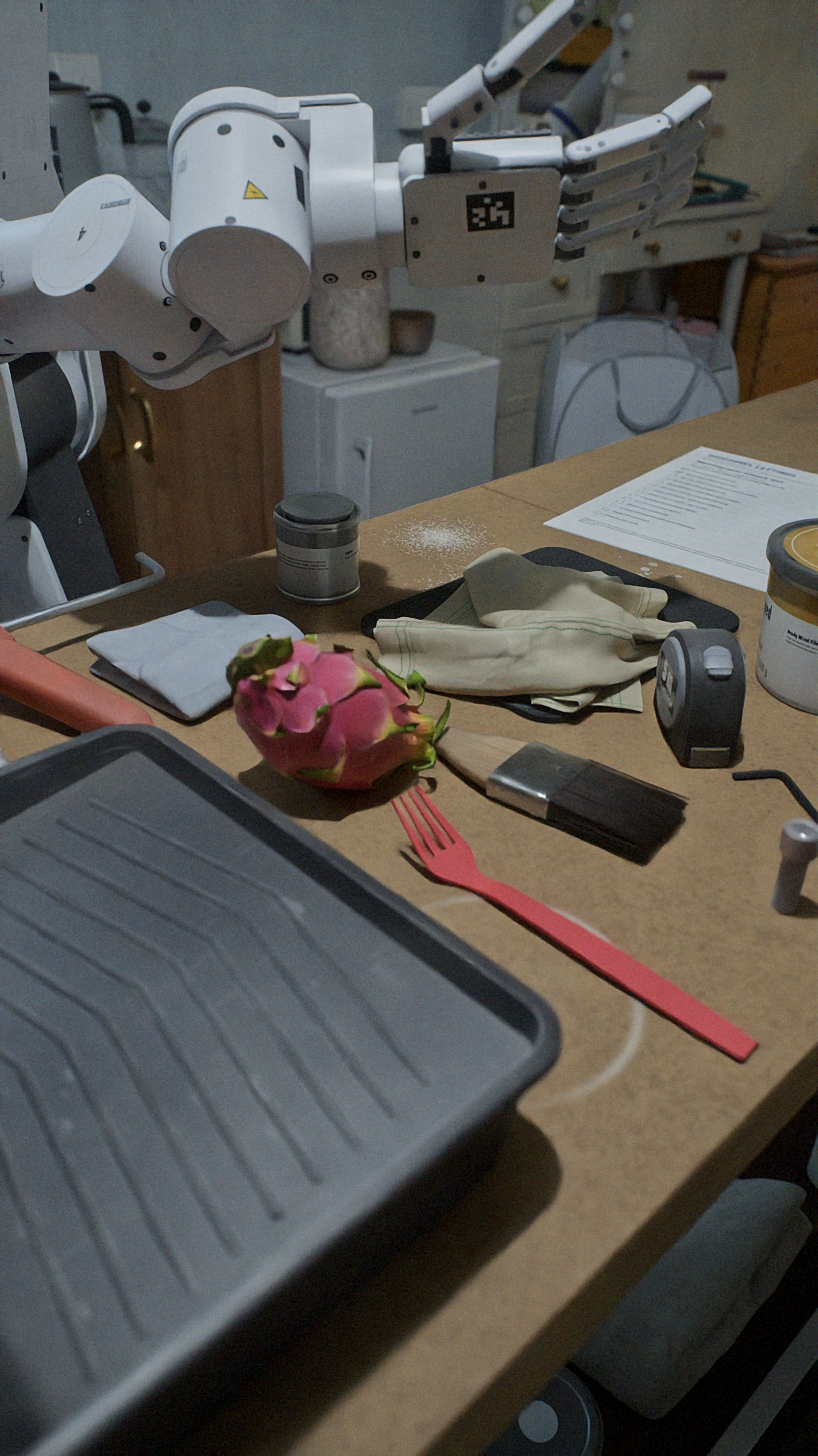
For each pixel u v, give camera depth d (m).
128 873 0.471
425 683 0.636
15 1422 0.308
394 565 0.874
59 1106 0.382
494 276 0.638
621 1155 0.416
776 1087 0.447
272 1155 0.362
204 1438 0.328
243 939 0.437
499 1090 0.358
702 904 0.539
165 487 2.081
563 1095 0.438
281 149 0.597
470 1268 0.375
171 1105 0.379
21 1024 0.411
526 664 0.676
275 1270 0.303
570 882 0.550
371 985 0.414
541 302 2.579
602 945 0.502
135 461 2.005
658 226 2.757
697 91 0.588
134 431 1.980
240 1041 0.398
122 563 2.071
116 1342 0.318
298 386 2.227
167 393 2.006
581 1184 0.405
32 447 0.946
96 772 0.528
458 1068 0.383
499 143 0.577
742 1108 0.436
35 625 0.766
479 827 0.586
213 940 0.436
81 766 0.526
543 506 0.998
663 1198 0.401
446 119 0.550
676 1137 0.423
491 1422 0.360
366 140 0.593
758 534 0.954
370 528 0.939
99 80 2.093
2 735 0.646
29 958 0.437
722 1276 1.083
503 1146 0.401
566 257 0.640
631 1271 0.405
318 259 0.595
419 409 2.316
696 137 0.607
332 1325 0.357
